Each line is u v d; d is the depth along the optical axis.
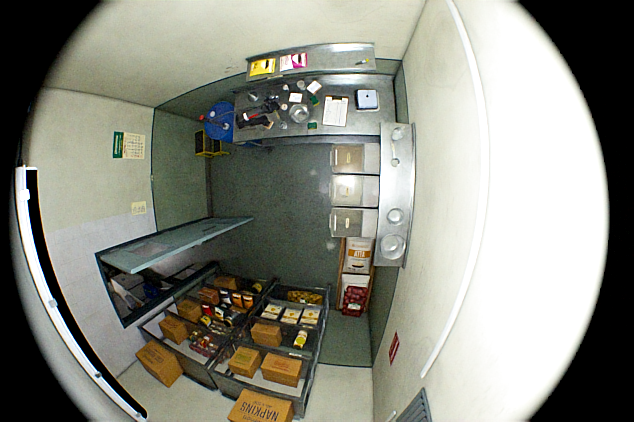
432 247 0.830
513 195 0.304
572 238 0.116
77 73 0.425
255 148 2.680
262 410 0.930
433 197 0.845
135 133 1.448
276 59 1.110
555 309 0.125
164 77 1.085
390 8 0.561
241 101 1.725
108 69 0.626
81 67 0.408
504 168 0.332
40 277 0.158
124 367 1.054
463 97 0.470
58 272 0.626
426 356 0.643
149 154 1.710
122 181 1.391
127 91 1.045
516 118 0.247
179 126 2.106
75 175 0.825
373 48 0.956
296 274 2.940
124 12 0.271
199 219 2.750
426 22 0.523
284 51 1.062
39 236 0.176
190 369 1.295
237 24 0.719
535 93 0.157
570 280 0.105
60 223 0.694
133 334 1.350
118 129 1.215
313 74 1.446
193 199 2.594
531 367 0.123
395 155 1.149
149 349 1.231
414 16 0.571
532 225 0.235
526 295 0.221
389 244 1.272
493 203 0.391
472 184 0.503
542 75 0.114
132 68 0.775
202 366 1.207
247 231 2.977
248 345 1.589
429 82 0.721
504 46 0.183
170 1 0.371
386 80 1.400
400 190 1.187
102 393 0.205
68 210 0.780
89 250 1.005
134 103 1.316
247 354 1.511
